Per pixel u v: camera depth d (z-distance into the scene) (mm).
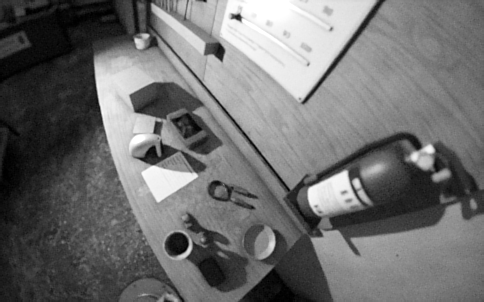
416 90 173
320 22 254
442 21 90
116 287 821
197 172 650
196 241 505
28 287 504
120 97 738
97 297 722
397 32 159
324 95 346
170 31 876
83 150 1308
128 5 1960
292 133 486
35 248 696
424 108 170
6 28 868
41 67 1676
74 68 1858
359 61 243
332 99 333
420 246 224
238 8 404
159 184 578
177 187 592
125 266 932
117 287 823
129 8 2017
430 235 200
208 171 666
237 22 437
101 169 1282
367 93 258
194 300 391
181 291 398
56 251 773
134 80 667
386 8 152
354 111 298
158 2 737
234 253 513
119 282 850
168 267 432
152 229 485
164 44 997
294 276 935
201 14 568
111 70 844
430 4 92
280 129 523
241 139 710
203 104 870
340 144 361
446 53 106
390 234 304
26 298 447
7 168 862
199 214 561
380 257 342
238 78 582
